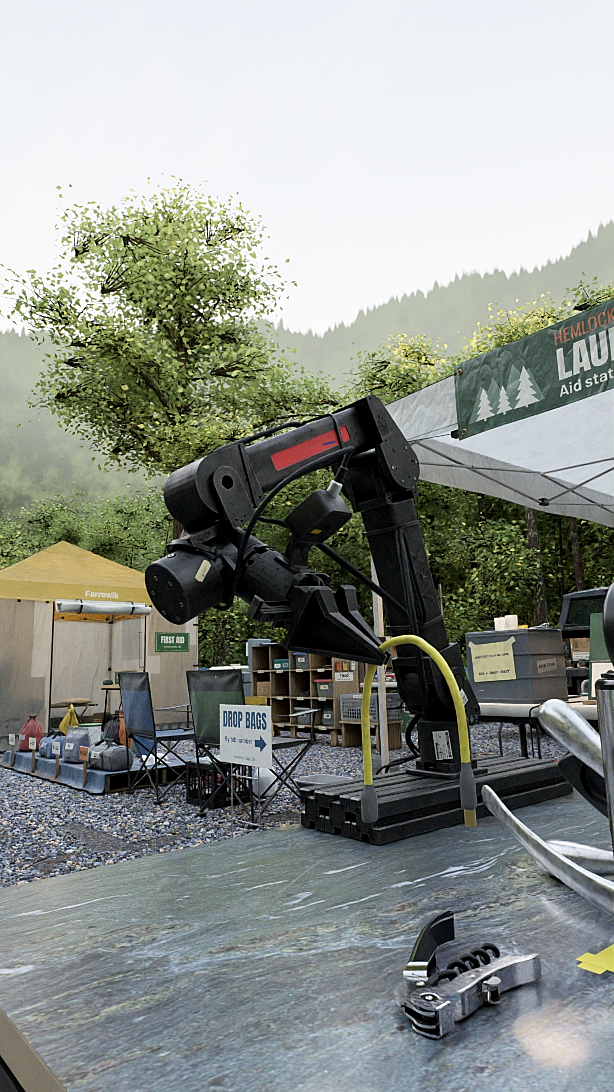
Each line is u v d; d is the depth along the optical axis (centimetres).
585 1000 33.6
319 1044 30.4
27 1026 32.7
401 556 74.6
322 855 61.2
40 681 833.2
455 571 4941.6
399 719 746.1
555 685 264.7
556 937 41.5
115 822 411.5
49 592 857.4
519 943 40.7
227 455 62.6
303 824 72.4
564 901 47.7
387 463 75.7
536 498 421.7
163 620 957.0
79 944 42.5
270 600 59.5
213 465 61.4
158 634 947.7
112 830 386.3
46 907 49.5
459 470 370.2
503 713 257.5
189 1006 34.2
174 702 948.0
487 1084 27.1
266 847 64.5
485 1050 29.5
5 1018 33.9
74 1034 31.8
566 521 2915.2
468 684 79.2
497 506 3422.7
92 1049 30.5
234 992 35.5
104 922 46.1
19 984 37.2
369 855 60.7
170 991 35.8
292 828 71.9
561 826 69.5
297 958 39.5
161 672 942.4
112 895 51.7
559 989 34.8
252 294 1736.5
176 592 58.1
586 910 45.8
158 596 60.5
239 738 347.4
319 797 70.8
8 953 41.4
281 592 59.0
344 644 57.4
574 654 834.6
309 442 70.6
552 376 242.6
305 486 4987.2
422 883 52.5
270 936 42.9
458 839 65.4
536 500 405.1
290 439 68.7
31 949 41.9
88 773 529.7
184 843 356.0
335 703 778.0
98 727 653.6
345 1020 32.4
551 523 3131.8
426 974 34.7
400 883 52.6
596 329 231.3
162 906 49.0
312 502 58.1
